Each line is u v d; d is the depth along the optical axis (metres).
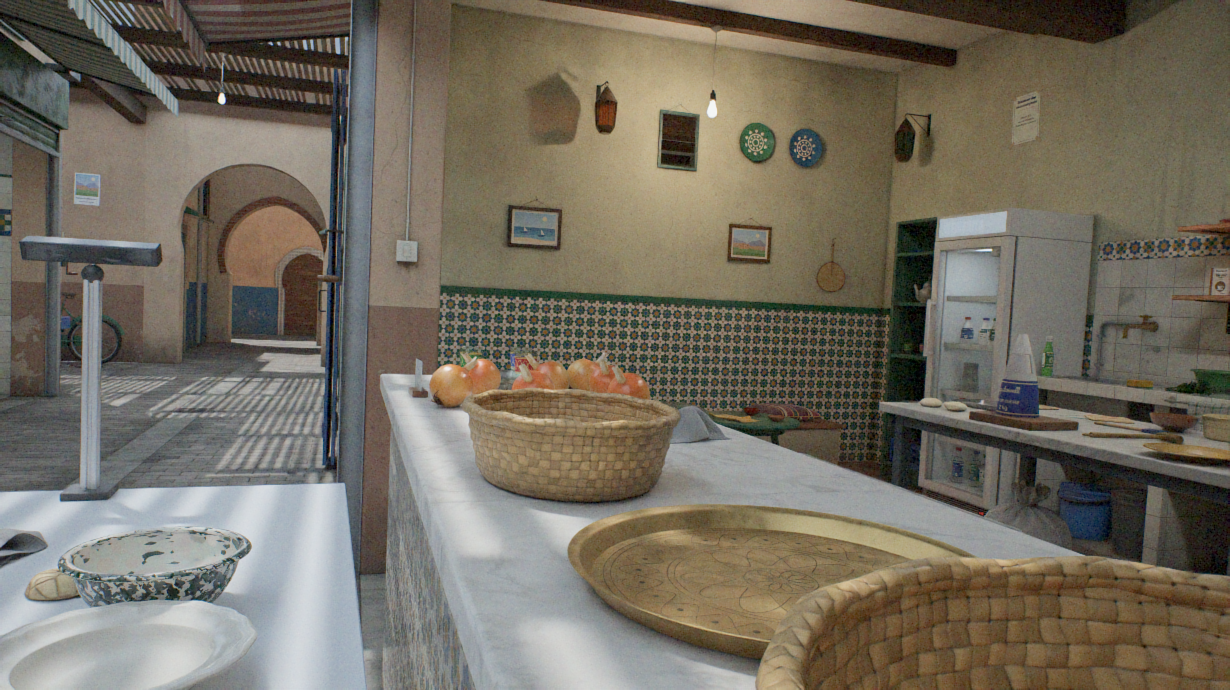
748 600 0.580
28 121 6.966
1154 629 0.336
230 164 11.573
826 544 0.731
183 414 7.100
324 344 12.115
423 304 3.277
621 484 0.850
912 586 0.318
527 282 5.478
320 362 12.118
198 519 1.080
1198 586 0.332
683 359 5.849
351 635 0.738
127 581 0.688
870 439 6.374
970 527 0.826
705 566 0.652
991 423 2.338
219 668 0.582
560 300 5.545
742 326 5.974
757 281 5.998
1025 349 2.328
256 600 0.810
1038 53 4.963
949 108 5.692
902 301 5.718
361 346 3.286
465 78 5.267
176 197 11.394
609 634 0.515
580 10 5.226
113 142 11.118
